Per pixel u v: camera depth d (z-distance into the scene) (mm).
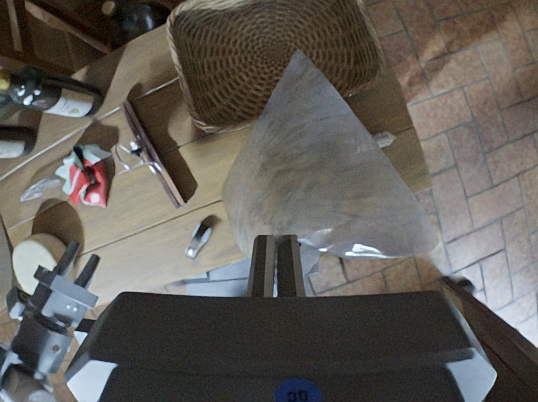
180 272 663
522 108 1192
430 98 1226
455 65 1197
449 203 1270
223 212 641
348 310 77
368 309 77
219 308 79
